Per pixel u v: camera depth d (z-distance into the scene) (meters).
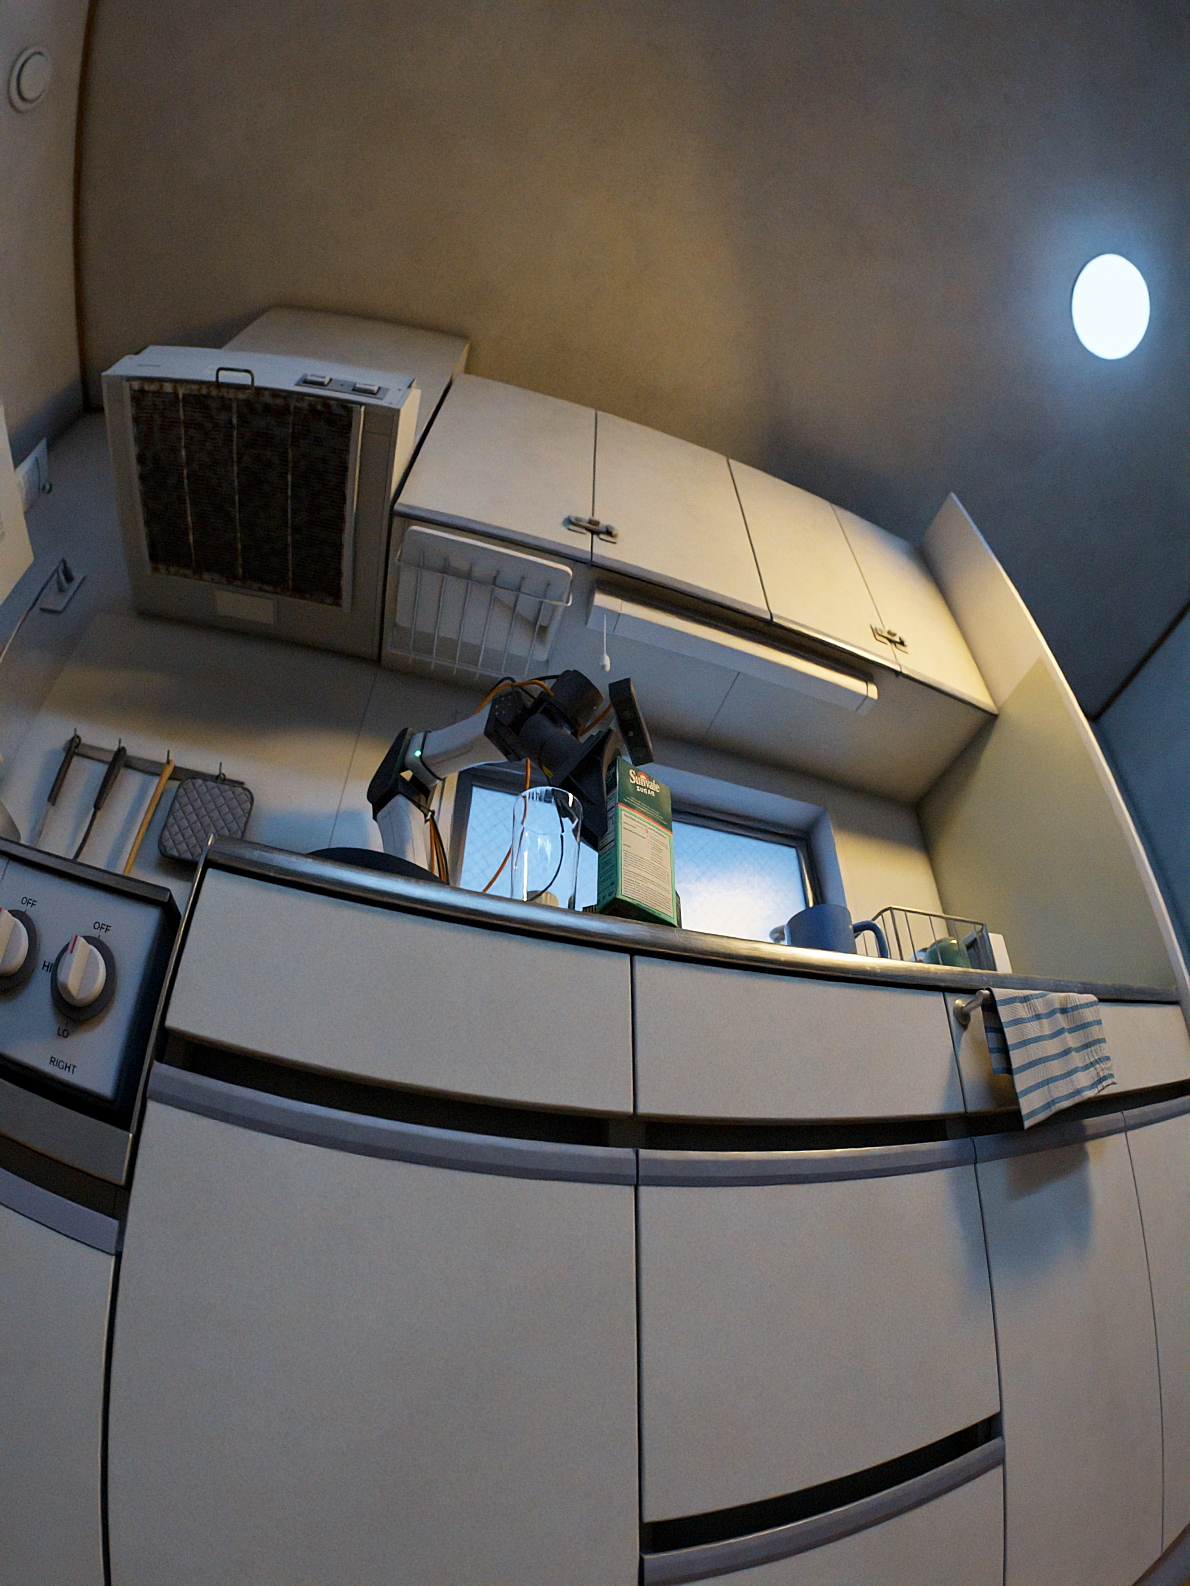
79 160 0.866
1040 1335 0.435
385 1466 0.277
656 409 1.688
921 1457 0.387
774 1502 0.350
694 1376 0.365
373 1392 0.302
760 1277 0.417
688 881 1.374
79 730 0.953
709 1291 0.402
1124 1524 0.312
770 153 1.149
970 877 1.374
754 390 1.636
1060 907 1.099
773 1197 0.455
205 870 0.450
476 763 0.972
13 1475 0.158
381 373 0.986
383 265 1.340
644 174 1.208
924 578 1.600
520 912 0.515
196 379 0.808
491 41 0.936
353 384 0.911
